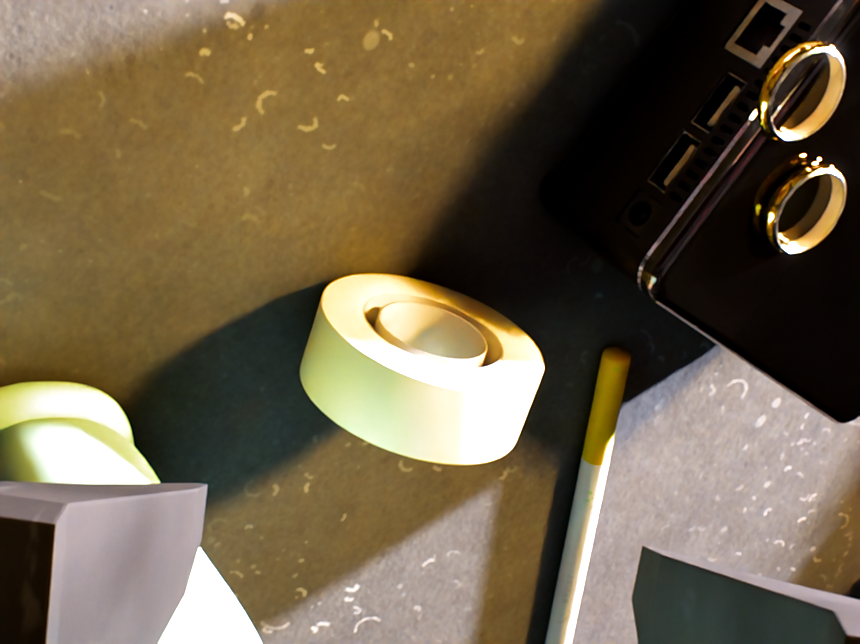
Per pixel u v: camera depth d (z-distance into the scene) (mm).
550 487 437
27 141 293
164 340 336
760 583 199
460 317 355
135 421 344
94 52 291
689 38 352
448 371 322
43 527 163
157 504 207
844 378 394
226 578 387
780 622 186
